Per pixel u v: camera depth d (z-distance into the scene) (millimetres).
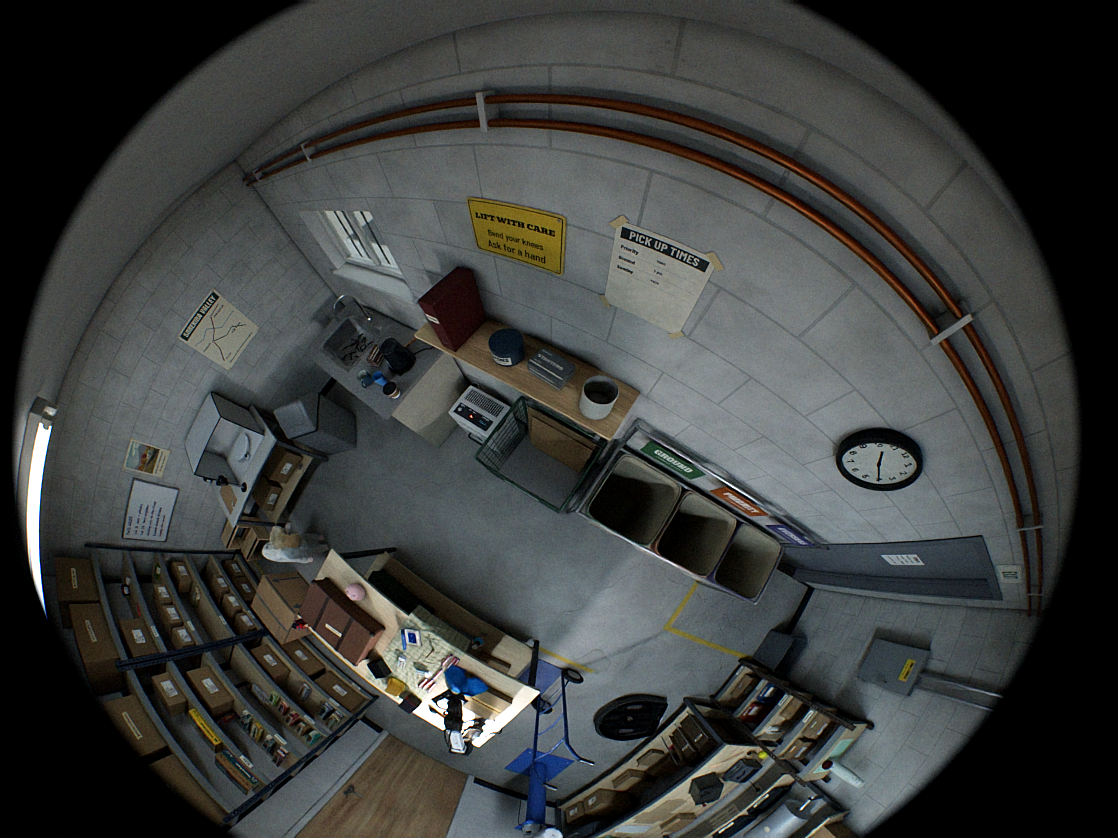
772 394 647
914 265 133
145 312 508
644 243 497
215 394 1357
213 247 760
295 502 2334
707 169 271
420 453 2482
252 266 1154
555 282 771
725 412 853
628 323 772
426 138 390
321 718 1186
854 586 1251
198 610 1086
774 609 1970
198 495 1443
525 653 1790
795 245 296
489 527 2299
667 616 2041
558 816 975
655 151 285
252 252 1078
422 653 1249
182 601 1017
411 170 514
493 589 2147
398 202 670
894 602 899
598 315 812
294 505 2324
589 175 394
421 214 701
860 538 812
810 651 1391
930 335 179
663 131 240
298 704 1200
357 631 1146
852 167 109
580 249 607
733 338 587
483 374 1911
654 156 296
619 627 2030
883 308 248
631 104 196
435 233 777
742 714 1242
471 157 433
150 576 795
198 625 1001
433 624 1351
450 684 1150
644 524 1745
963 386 165
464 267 905
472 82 219
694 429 1063
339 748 999
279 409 1721
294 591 1807
